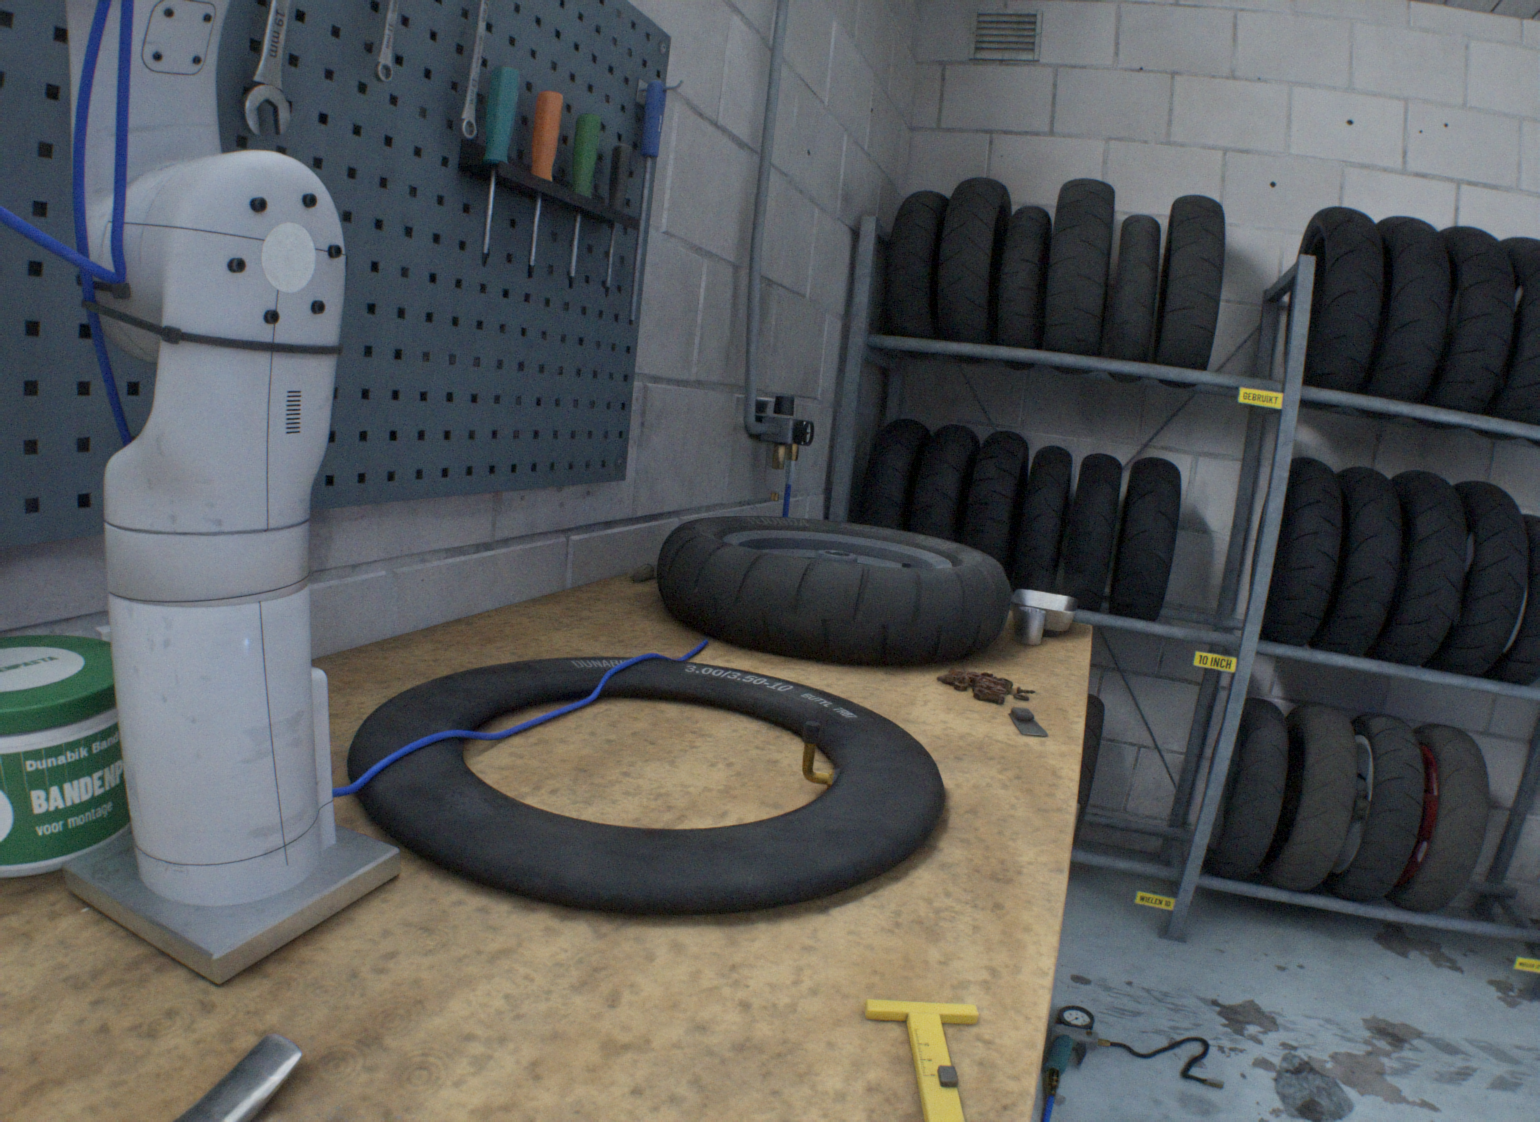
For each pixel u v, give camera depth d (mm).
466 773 521
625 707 726
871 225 1966
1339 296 1614
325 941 364
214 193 285
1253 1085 1426
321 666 731
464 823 455
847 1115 302
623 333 1119
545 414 995
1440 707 2053
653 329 1234
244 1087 259
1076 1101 1399
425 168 738
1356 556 1692
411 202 732
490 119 763
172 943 323
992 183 1945
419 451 812
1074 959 1858
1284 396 1701
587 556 1178
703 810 554
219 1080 268
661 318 1249
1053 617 1126
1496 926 1722
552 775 579
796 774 626
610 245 998
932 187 2353
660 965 387
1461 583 1607
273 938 345
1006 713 807
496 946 384
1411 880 1762
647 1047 330
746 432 1616
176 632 320
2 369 433
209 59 318
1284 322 2075
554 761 602
